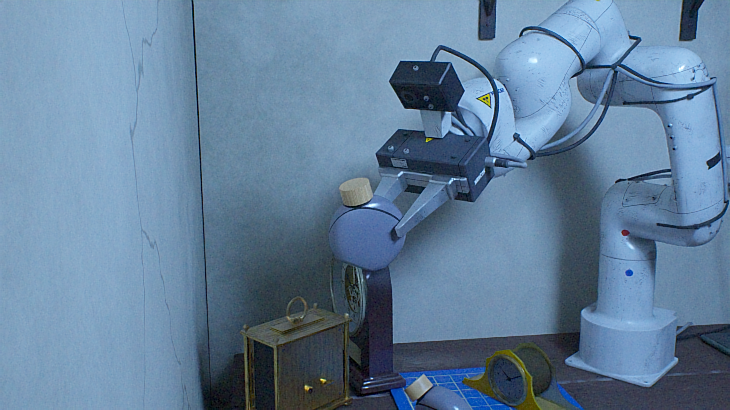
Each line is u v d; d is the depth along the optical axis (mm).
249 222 1104
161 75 648
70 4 325
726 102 1200
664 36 1160
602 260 1057
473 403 949
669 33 1161
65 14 315
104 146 387
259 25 1052
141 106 523
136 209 485
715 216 931
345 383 948
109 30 413
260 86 1068
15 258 239
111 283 394
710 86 882
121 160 436
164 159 648
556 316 1221
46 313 272
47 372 272
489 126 816
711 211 924
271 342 853
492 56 1119
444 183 749
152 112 580
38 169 268
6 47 238
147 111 552
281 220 1112
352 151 1109
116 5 438
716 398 977
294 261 1127
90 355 340
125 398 424
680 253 1238
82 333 326
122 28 455
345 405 953
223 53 1051
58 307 289
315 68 1077
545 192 1176
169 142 691
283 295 1134
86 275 337
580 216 1194
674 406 953
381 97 1101
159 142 617
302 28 1063
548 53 863
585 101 1158
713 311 1270
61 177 299
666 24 1157
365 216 713
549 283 1207
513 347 1155
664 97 876
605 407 949
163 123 650
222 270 1111
